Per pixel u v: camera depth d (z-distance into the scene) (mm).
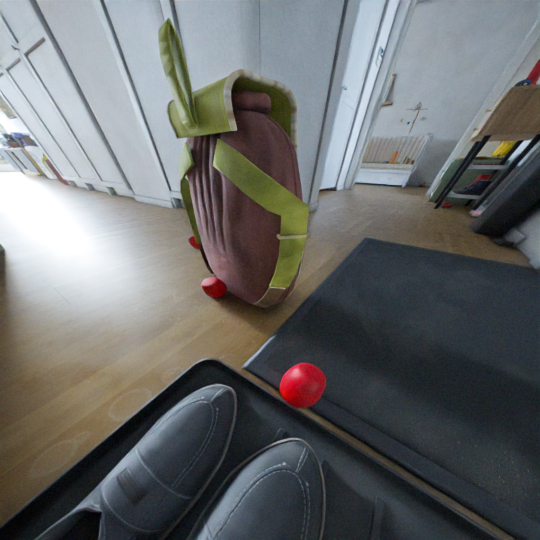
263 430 241
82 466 200
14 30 1059
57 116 1372
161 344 354
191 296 482
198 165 291
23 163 2965
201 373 303
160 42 188
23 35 1047
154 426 218
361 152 2426
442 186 1828
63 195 1711
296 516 162
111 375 300
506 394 286
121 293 485
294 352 340
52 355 328
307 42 694
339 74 914
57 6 835
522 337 385
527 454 226
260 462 195
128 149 1214
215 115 209
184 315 422
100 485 161
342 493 196
